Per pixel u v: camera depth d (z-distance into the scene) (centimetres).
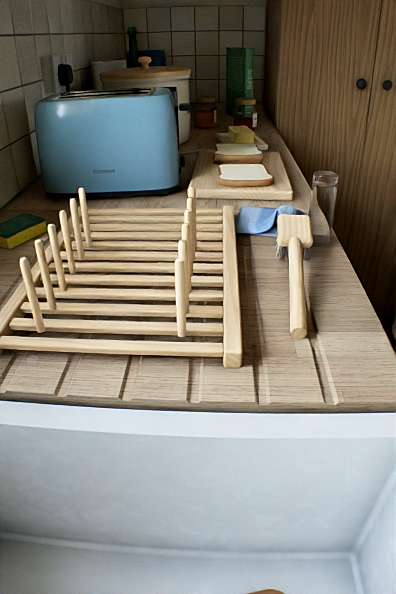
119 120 74.6
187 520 43.5
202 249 60.8
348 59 132.9
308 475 38.2
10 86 80.6
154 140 76.9
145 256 58.3
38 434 37.5
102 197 82.4
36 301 42.3
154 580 44.5
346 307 50.0
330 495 39.9
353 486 38.9
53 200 83.4
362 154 150.1
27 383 40.2
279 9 130.1
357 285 54.1
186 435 36.1
